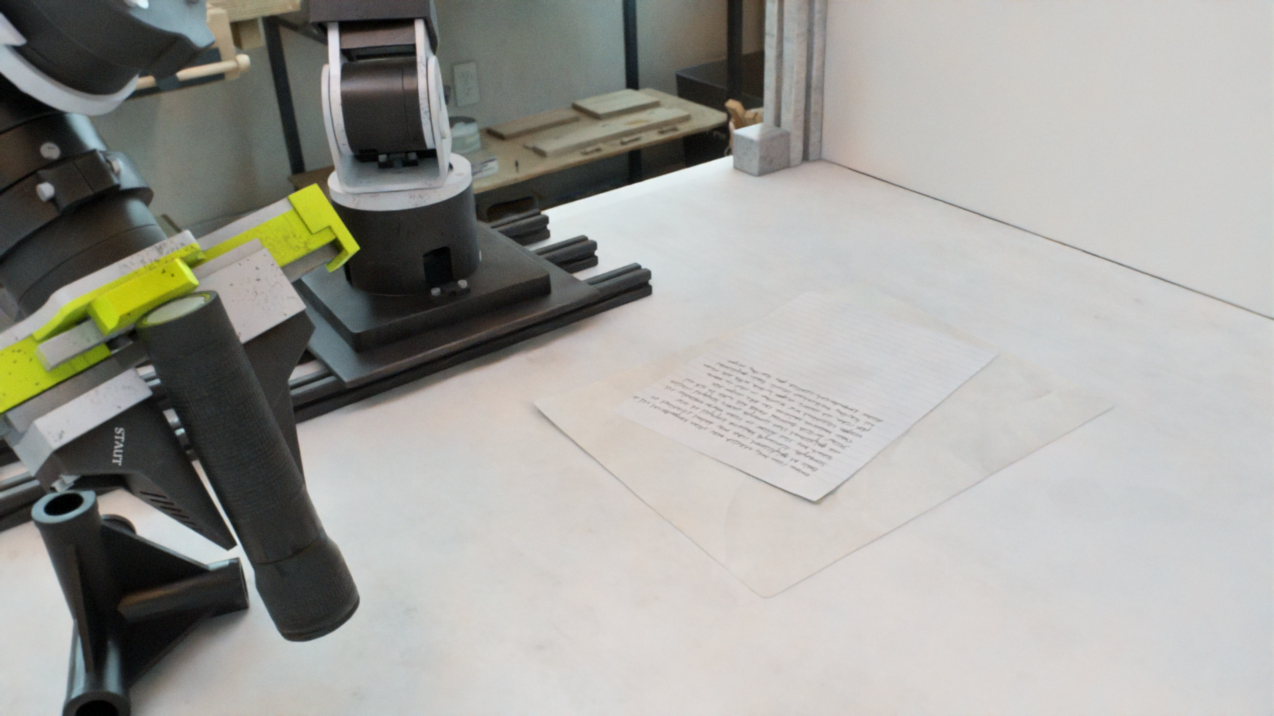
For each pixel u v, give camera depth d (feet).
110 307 1.168
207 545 1.826
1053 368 2.229
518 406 2.180
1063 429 2.030
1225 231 2.404
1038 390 2.153
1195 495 1.841
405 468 2.005
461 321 2.322
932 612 1.623
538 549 1.788
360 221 2.265
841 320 2.439
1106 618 1.594
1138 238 2.587
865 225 2.916
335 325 2.293
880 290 2.572
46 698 1.531
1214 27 2.278
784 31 3.156
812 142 3.339
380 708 1.499
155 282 1.205
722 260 2.753
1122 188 2.580
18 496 1.866
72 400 1.151
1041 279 2.592
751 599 1.664
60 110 1.221
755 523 1.823
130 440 1.184
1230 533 1.749
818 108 3.298
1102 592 1.643
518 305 2.381
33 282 1.184
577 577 1.724
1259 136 2.274
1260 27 2.200
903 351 2.307
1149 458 1.941
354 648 1.603
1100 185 2.626
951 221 2.920
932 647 1.560
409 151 2.375
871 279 2.626
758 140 3.212
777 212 3.019
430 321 2.279
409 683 1.538
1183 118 2.400
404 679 1.545
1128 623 1.583
